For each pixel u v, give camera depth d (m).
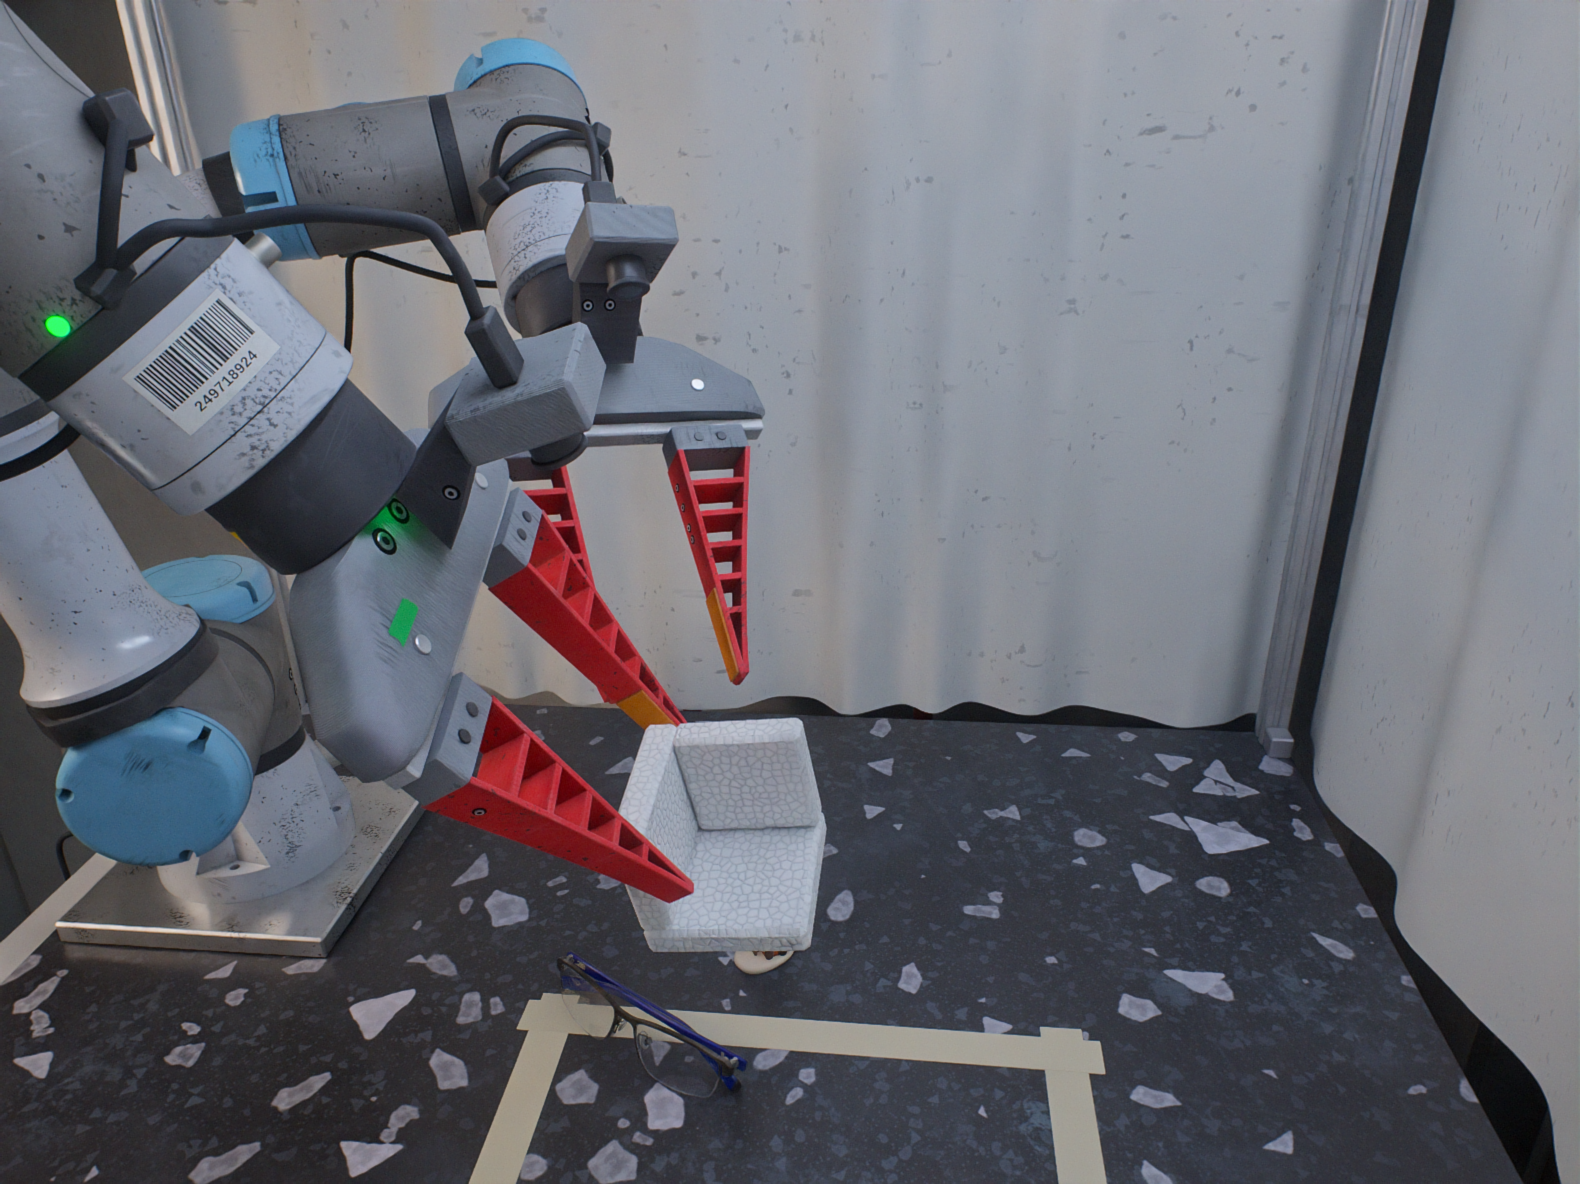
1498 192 0.646
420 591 0.319
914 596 0.957
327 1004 0.686
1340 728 0.832
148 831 0.595
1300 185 0.779
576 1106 0.614
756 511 0.935
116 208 0.247
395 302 0.891
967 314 0.848
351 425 0.305
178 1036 0.664
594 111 0.819
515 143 0.516
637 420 0.493
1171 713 0.958
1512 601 0.611
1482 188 0.658
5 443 0.527
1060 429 0.874
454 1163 0.583
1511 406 0.641
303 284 0.902
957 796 0.873
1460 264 0.680
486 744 0.343
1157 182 0.808
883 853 0.810
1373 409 1.278
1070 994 0.683
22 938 0.748
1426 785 0.708
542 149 0.514
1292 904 0.754
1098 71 0.771
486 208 0.521
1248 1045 0.645
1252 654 0.951
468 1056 0.647
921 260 0.844
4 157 0.245
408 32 0.815
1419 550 0.733
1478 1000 0.660
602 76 0.809
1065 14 0.766
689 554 0.941
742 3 0.775
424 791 0.308
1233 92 0.774
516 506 0.394
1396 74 0.727
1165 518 0.904
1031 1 0.769
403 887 0.785
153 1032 0.668
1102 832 0.829
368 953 0.725
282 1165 0.584
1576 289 0.557
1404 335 0.754
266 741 0.739
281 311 0.291
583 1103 0.616
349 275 0.596
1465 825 0.659
